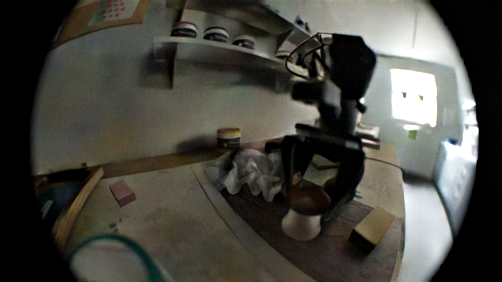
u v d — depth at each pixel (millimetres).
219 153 583
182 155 539
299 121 1069
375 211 156
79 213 94
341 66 107
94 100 283
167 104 507
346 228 170
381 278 56
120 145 402
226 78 646
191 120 589
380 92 2104
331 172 396
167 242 146
